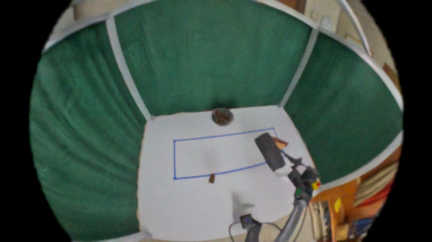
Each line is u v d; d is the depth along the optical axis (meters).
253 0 0.342
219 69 0.727
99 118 0.352
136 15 0.311
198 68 0.691
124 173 0.477
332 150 0.530
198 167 0.708
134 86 0.643
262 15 0.435
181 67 0.655
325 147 0.600
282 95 1.028
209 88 0.855
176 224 0.454
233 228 0.459
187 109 0.978
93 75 0.284
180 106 0.949
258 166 0.723
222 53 0.632
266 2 0.331
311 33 0.473
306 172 0.302
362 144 0.256
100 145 0.334
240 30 0.521
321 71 0.561
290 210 0.497
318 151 0.672
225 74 0.762
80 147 0.203
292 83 0.880
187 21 0.431
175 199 0.559
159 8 0.332
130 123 0.645
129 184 0.480
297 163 0.341
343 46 0.275
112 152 0.414
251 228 0.316
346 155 0.387
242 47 0.615
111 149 0.408
